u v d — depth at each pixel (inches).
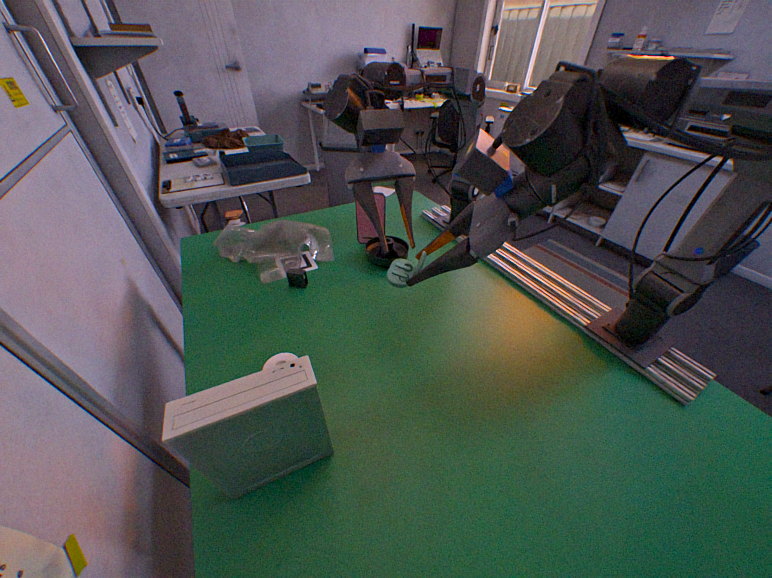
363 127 16.96
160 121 101.51
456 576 13.44
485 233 12.75
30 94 24.83
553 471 16.98
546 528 14.90
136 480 17.90
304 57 115.45
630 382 21.75
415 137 161.85
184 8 88.44
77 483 13.44
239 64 102.46
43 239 19.99
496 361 22.96
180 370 38.00
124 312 28.30
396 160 19.92
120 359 24.44
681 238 73.77
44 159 23.62
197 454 11.87
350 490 16.01
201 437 11.36
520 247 91.21
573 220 97.22
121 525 15.18
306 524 14.79
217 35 95.67
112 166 34.99
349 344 23.88
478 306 27.81
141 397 25.57
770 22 65.02
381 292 29.00
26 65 25.79
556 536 14.65
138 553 15.61
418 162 155.47
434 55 134.87
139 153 48.01
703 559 13.98
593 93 9.42
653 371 21.60
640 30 84.39
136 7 83.39
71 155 28.81
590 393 20.98
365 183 19.25
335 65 122.56
